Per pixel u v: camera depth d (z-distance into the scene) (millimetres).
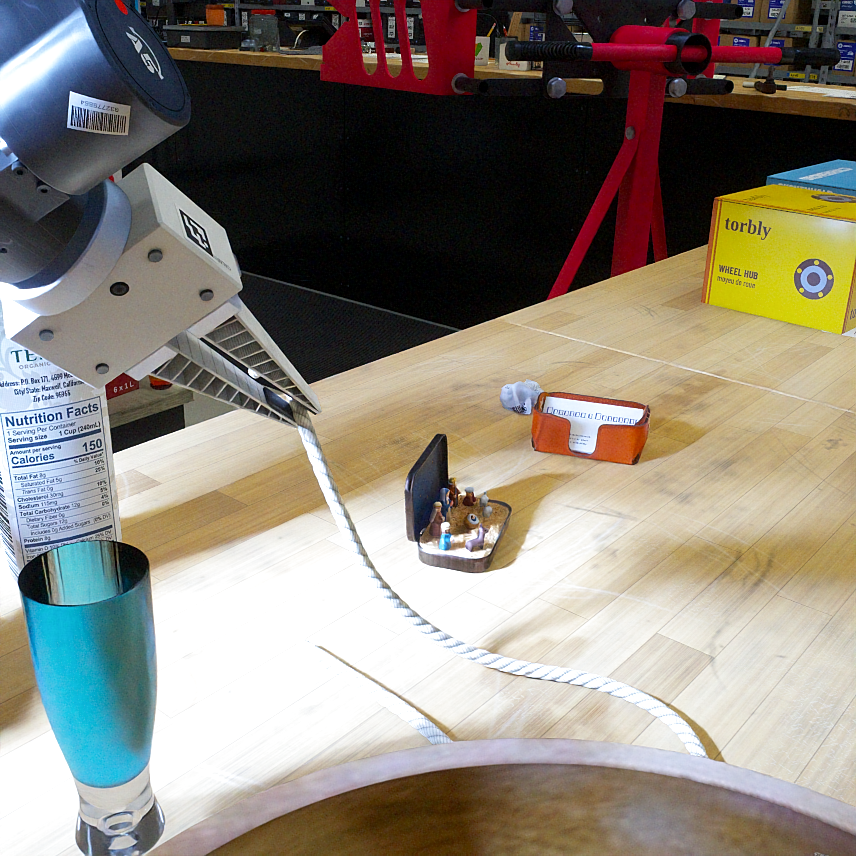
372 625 653
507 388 1014
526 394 999
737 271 1334
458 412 992
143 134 362
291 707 575
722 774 377
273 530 765
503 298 3704
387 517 789
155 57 375
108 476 665
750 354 1181
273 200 4351
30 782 513
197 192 4670
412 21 6663
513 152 3492
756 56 2047
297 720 565
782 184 1585
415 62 3784
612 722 570
